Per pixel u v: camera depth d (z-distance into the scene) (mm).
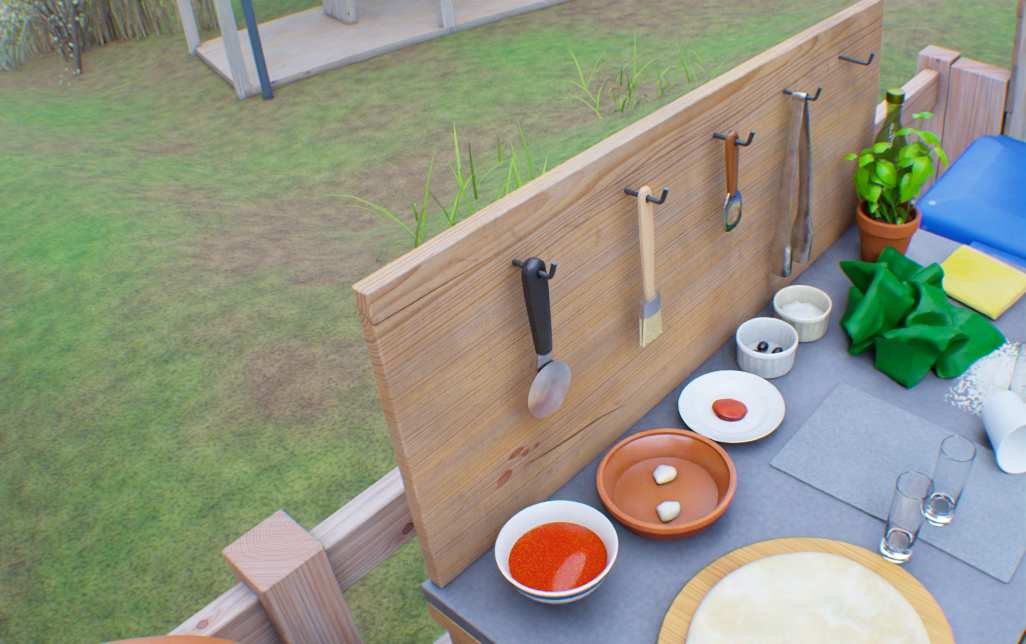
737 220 1148
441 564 996
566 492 1122
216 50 7280
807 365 1269
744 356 1254
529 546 1000
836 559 952
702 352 1282
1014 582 915
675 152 1041
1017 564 931
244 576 961
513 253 891
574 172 915
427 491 929
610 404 1141
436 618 1049
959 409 1157
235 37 6073
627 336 1110
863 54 1351
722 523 1053
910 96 1915
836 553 973
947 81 2024
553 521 1025
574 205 935
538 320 902
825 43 1236
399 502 1093
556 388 974
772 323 1293
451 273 836
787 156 1207
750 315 1361
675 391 1255
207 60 7141
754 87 1125
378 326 791
